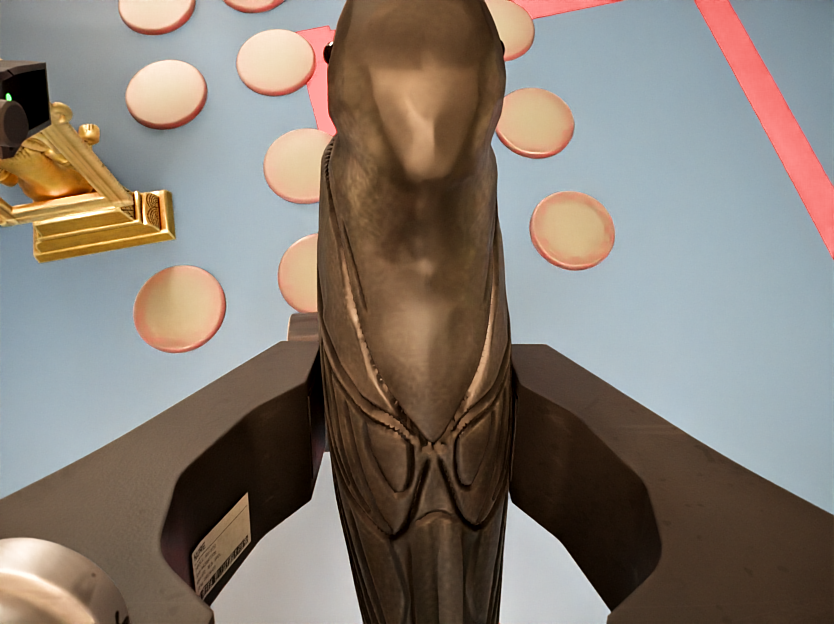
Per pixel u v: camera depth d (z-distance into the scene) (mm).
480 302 98
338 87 85
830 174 426
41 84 250
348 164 92
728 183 421
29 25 446
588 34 458
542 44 454
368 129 83
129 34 446
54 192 338
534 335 382
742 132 435
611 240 398
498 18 452
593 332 384
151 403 362
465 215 90
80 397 361
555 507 107
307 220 402
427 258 91
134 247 393
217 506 92
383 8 81
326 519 344
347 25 83
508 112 427
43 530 70
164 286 379
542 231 399
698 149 429
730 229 410
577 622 331
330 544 340
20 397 360
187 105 421
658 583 64
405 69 80
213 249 394
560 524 106
